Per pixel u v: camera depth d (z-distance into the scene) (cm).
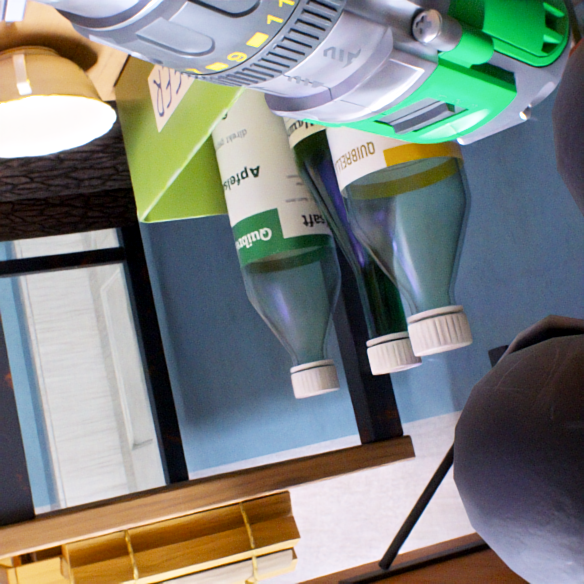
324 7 19.7
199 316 137.9
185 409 149.2
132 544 82.0
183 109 62.6
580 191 8.3
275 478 80.8
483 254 76.4
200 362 140.1
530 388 8.8
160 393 146.3
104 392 254.2
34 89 64.2
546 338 10.0
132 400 239.6
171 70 63.5
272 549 84.7
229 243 124.0
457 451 9.4
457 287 80.1
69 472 246.3
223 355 131.3
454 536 85.5
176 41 18.9
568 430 8.4
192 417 146.7
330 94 22.6
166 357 154.5
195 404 144.6
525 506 8.5
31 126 73.1
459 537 80.1
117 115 102.4
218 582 83.8
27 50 67.2
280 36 19.7
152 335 147.9
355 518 102.3
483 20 24.2
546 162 68.4
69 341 253.8
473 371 79.6
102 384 254.5
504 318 75.0
